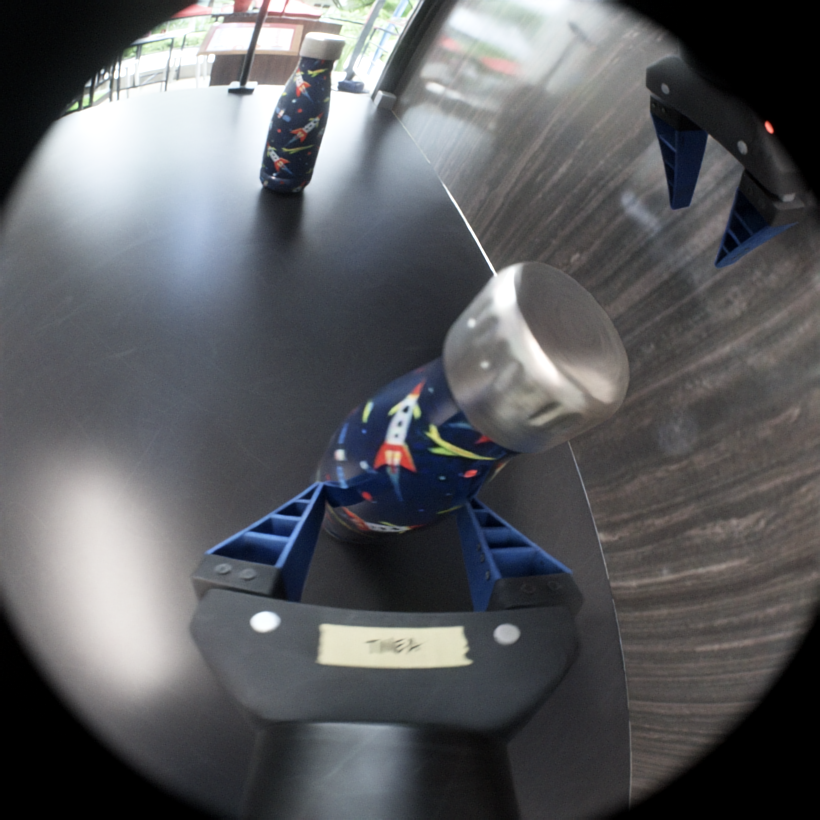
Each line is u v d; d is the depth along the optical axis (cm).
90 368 18.1
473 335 6.8
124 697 10.4
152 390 20.0
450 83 39.4
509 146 33.4
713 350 18.8
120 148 26.5
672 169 13.1
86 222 21.2
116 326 20.1
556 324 6.3
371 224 35.6
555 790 16.0
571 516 29.9
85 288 19.6
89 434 16.7
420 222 39.3
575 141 25.2
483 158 37.9
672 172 13.2
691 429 21.3
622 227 24.0
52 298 17.6
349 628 6.4
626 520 27.3
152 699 11.4
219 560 8.8
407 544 23.2
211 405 21.6
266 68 103.3
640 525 25.8
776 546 13.2
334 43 17.2
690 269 19.2
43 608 9.9
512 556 10.9
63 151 21.7
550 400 6.0
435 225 40.3
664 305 22.2
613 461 28.7
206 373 22.3
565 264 30.9
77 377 17.4
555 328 6.2
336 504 14.6
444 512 11.8
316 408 24.7
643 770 16.8
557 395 5.9
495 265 40.2
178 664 13.6
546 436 6.9
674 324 21.7
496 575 9.5
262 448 22.0
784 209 5.8
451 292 35.6
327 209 34.1
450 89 39.9
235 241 27.7
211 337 23.4
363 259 32.7
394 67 49.3
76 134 23.7
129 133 28.2
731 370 17.6
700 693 15.5
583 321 6.8
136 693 11.0
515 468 29.5
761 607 13.1
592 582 27.8
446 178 45.9
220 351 23.3
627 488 27.3
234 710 13.6
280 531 12.2
